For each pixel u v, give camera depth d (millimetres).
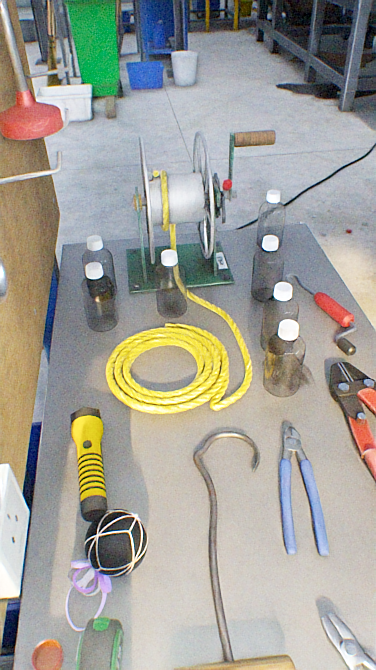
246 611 574
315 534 638
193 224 3050
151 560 622
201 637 555
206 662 536
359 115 4563
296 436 746
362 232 2929
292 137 4165
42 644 542
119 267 1137
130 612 576
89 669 481
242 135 951
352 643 535
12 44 541
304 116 4576
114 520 584
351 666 520
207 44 7124
